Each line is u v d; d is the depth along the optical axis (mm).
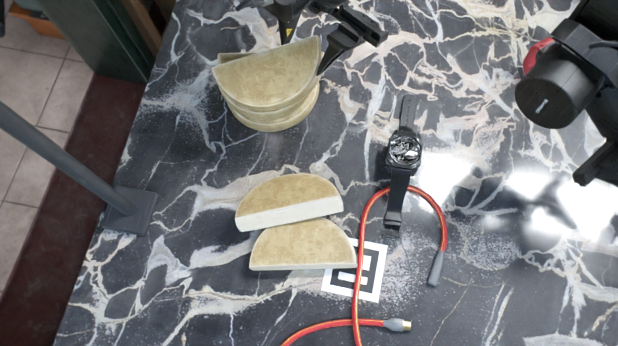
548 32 819
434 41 818
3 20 1910
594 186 735
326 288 695
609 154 567
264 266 679
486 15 831
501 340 670
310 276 701
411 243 713
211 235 723
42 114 1796
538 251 706
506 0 840
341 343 672
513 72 797
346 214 729
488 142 760
